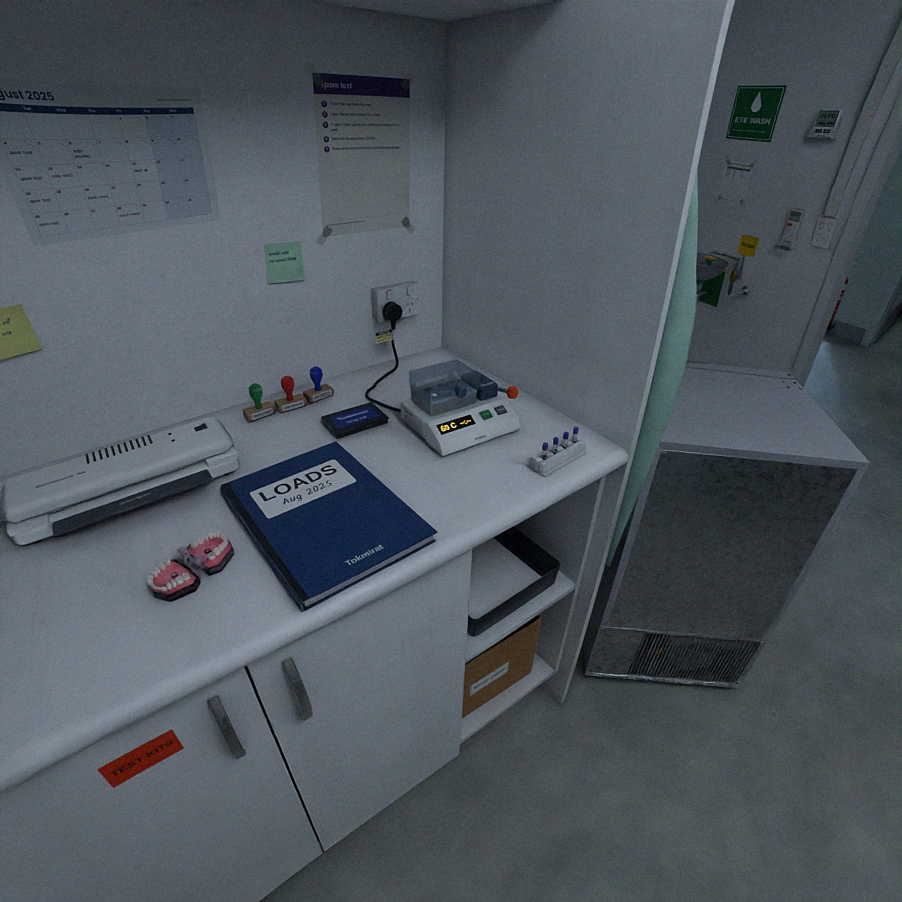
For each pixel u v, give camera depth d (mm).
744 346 2357
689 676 1467
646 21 676
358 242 1083
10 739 484
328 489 823
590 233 880
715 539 1179
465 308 1228
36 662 555
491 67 920
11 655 561
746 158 2066
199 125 800
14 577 658
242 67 799
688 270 819
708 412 1172
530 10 813
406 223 1131
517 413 1077
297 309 1067
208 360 996
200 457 819
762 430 1112
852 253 1930
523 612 1127
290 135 897
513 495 853
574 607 1259
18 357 787
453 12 875
